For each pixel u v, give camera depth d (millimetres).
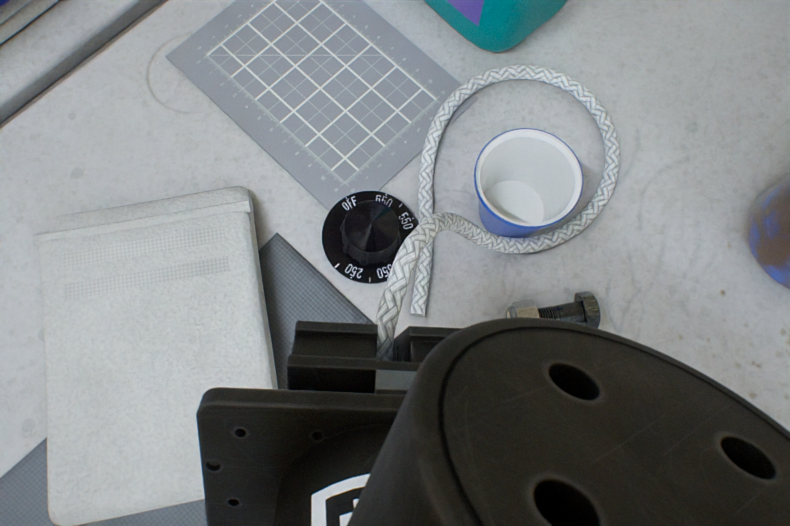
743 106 468
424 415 71
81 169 453
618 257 436
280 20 485
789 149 459
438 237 439
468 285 430
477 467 67
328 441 173
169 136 460
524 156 423
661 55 481
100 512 364
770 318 424
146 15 514
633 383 89
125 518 386
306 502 160
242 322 392
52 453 370
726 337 420
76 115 465
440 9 473
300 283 428
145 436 372
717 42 484
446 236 439
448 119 454
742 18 490
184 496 368
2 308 424
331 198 444
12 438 400
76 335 389
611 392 86
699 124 464
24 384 410
